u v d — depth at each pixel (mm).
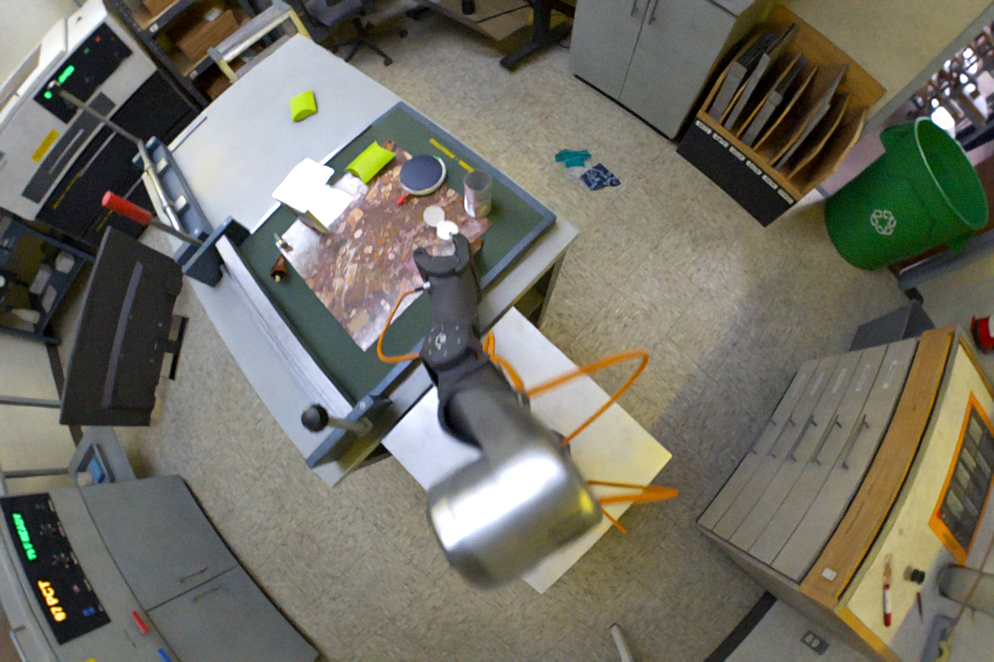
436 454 610
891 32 836
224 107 873
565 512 150
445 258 540
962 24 571
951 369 632
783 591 857
